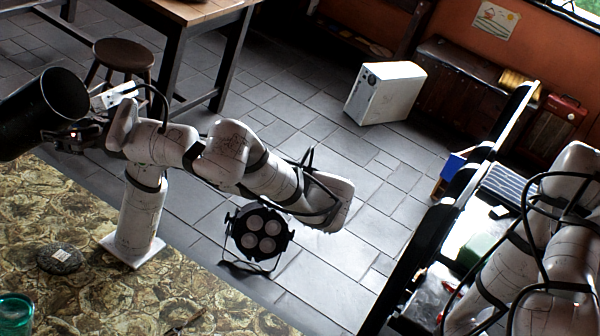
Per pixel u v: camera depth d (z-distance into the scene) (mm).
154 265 1593
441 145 4396
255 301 1607
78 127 1110
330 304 2875
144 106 3652
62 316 1396
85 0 4448
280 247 2778
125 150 1070
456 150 4406
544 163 4498
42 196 1660
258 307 1590
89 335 1379
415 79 4276
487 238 2714
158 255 1623
